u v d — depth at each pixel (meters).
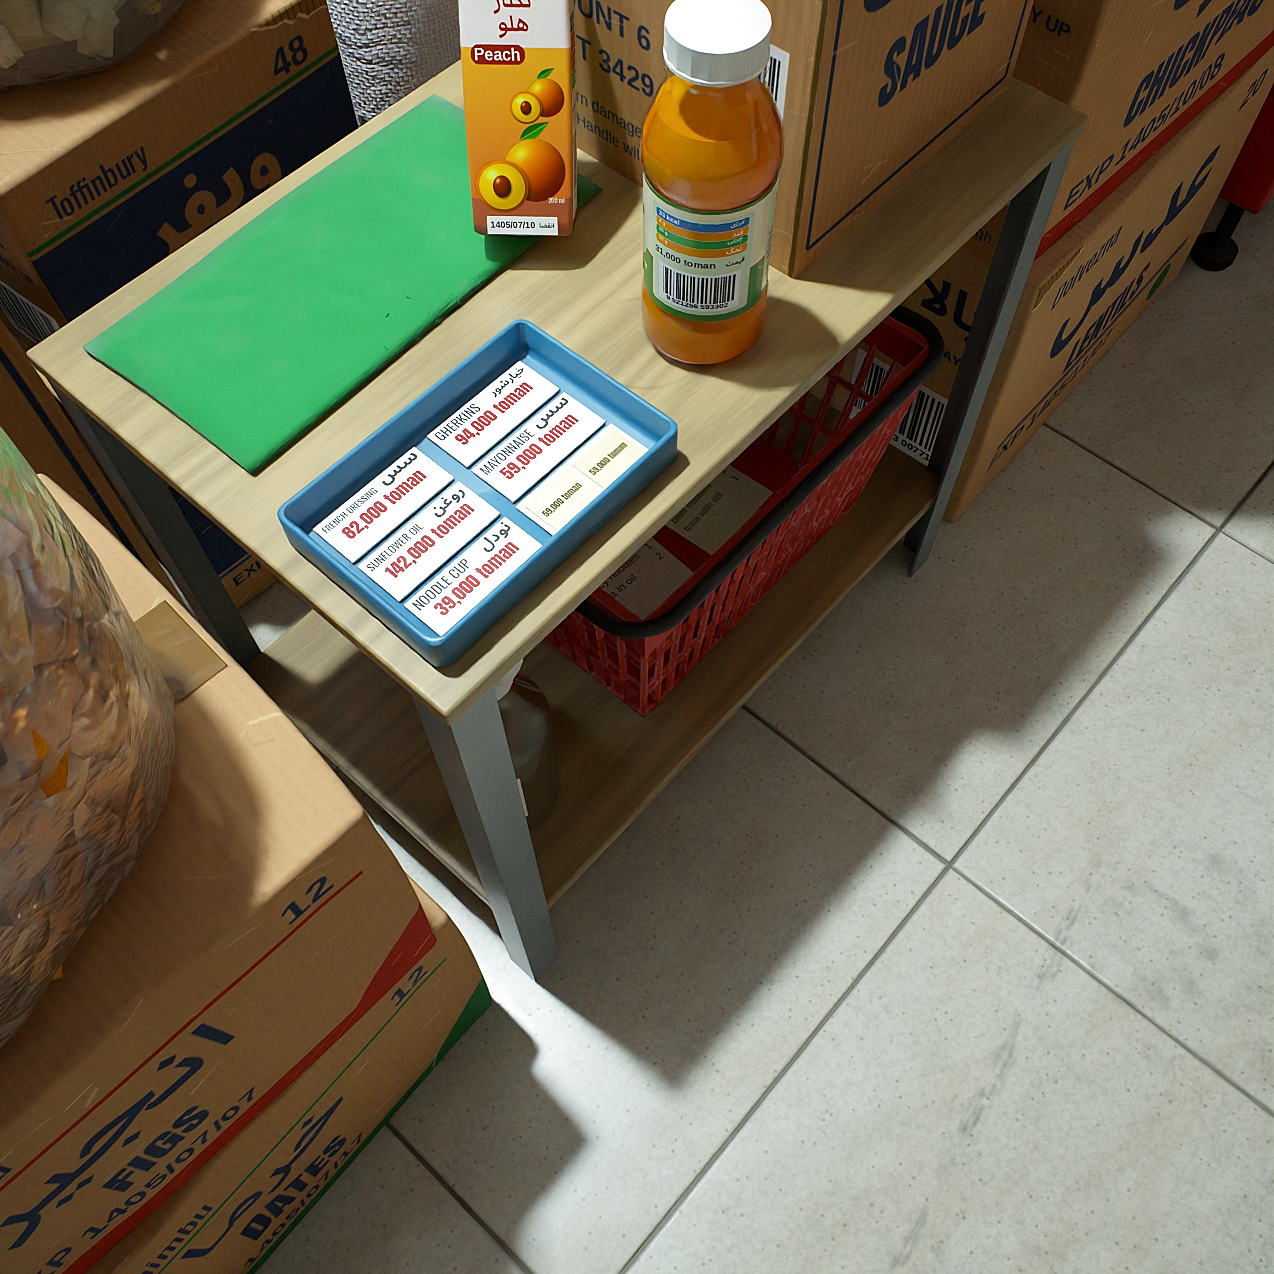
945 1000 0.872
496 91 0.565
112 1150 0.533
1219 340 1.171
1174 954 0.886
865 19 0.516
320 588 0.528
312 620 0.904
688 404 0.575
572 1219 0.806
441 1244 0.800
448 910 0.909
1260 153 1.101
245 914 0.491
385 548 0.531
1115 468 1.102
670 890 0.914
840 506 0.914
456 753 0.540
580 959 0.890
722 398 0.576
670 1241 0.799
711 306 0.548
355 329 0.594
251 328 0.593
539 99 0.566
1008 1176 0.815
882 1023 0.865
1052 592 1.036
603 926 0.901
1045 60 0.703
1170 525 1.068
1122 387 1.144
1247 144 1.104
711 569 0.712
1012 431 1.032
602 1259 0.795
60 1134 0.489
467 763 0.549
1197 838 0.928
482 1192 0.815
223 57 0.715
